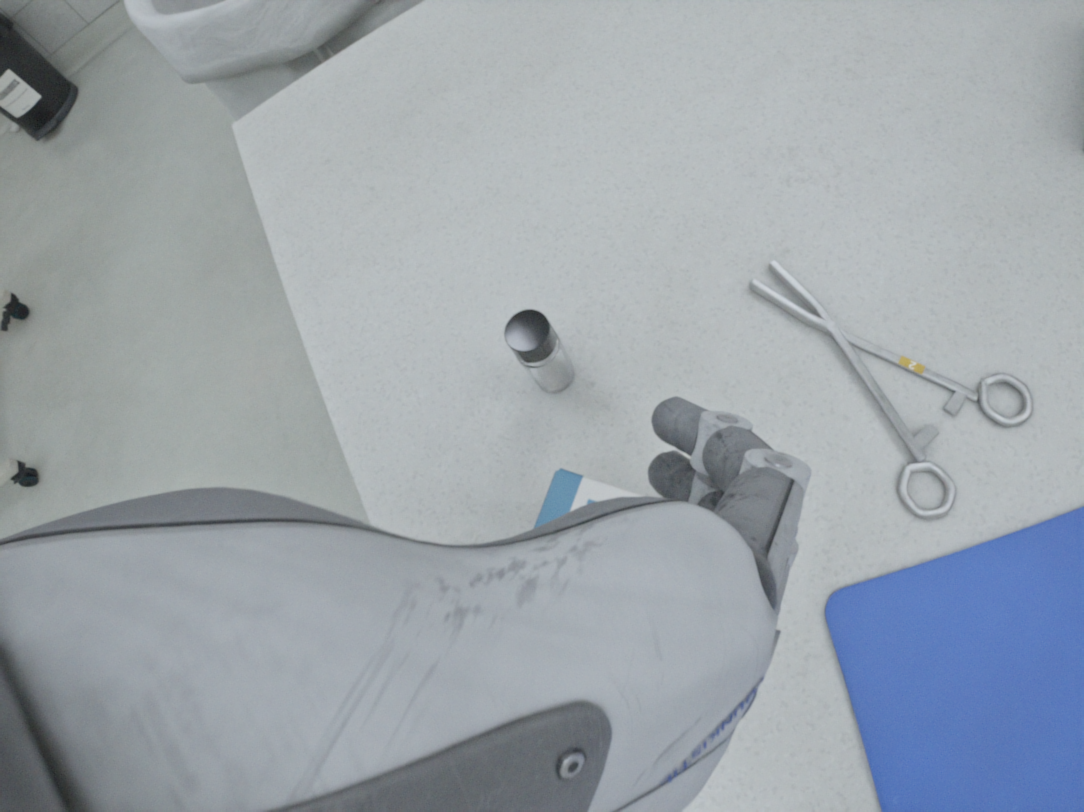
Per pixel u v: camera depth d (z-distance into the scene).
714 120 0.345
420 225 0.373
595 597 0.060
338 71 0.447
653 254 0.326
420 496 0.315
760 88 0.345
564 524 0.070
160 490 1.304
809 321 0.288
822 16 0.353
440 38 0.430
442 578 0.054
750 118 0.340
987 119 0.303
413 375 0.339
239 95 0.596
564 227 0.346
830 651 0.245
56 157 1.924
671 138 0.348
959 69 0.317
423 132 0.400
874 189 0.307
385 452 0.328
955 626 0.232
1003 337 0.266
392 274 0.366
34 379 1.555
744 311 0.303
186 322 1.449
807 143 0.325
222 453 1.290
